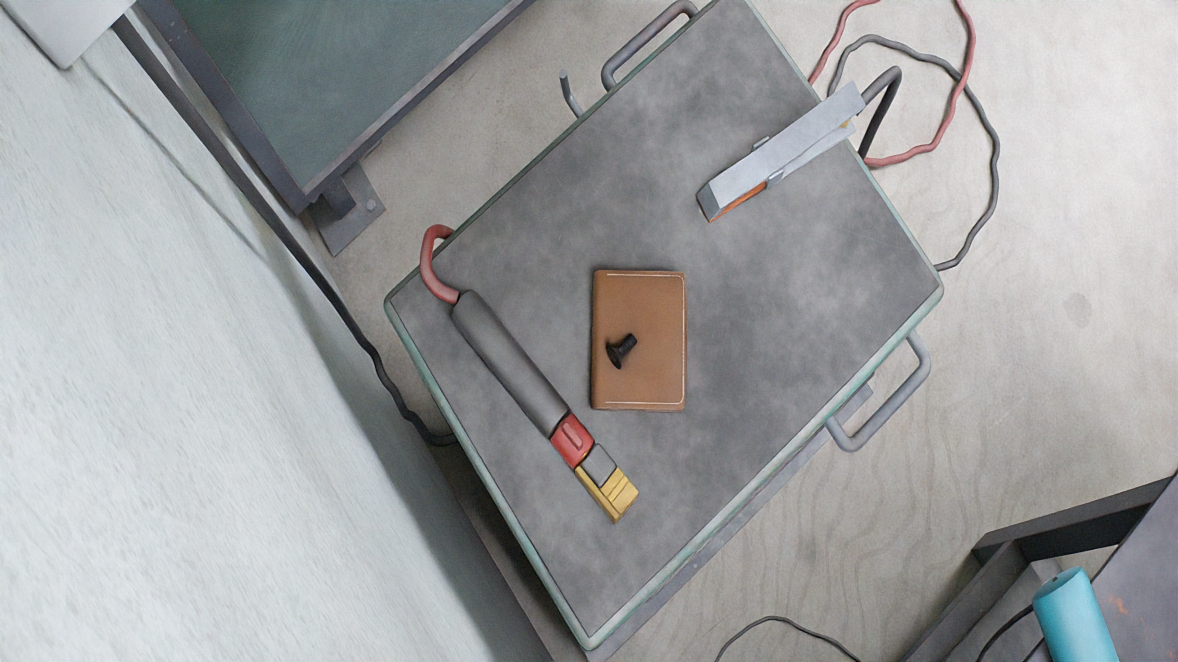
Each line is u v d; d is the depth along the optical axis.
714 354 1.041
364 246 1.889
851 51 1.940
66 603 0.257
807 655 1.741
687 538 1.008
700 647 1.747
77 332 0.384
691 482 1.018
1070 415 1.810
